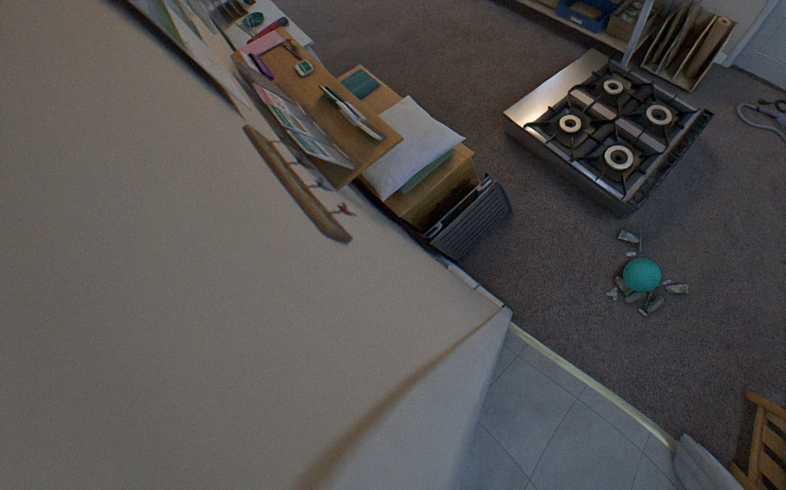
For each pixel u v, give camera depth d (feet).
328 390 0.474
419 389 0.603
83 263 0.358
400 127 4.192
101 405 0.289
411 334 1.021
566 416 3.715
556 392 3.922
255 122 2.166
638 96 6.759
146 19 1.415
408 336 0.982
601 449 3.490
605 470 3.371
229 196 0.845
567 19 8.445
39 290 0.318
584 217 5.915
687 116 6.473
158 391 0.318
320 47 8.446
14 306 0.301
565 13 8.341
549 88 6.788
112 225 0.420
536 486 3.264
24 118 0.457
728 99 7.999
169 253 0.461
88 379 0.295
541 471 3.340
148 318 0.360
